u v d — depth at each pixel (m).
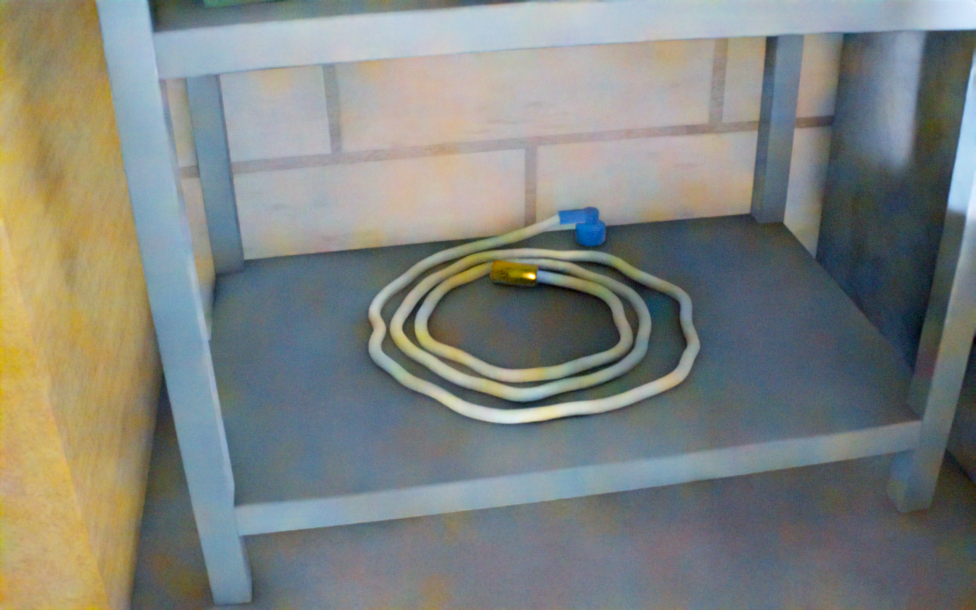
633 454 0.853
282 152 1.106
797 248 1.139
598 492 0.856
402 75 1.085
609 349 0.983
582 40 0.671
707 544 0.904
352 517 0.831
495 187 1.163
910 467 0.900
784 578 0.866
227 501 0.805
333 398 0.928
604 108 1.136
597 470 0.844
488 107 1.116
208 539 0.820
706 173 1.191
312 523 0.829
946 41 0.897
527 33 0.663
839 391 0.916
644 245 1.152
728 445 0.858
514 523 0.935
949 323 0.826
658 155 1.171
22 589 0.763
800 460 0.873
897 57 0.984
